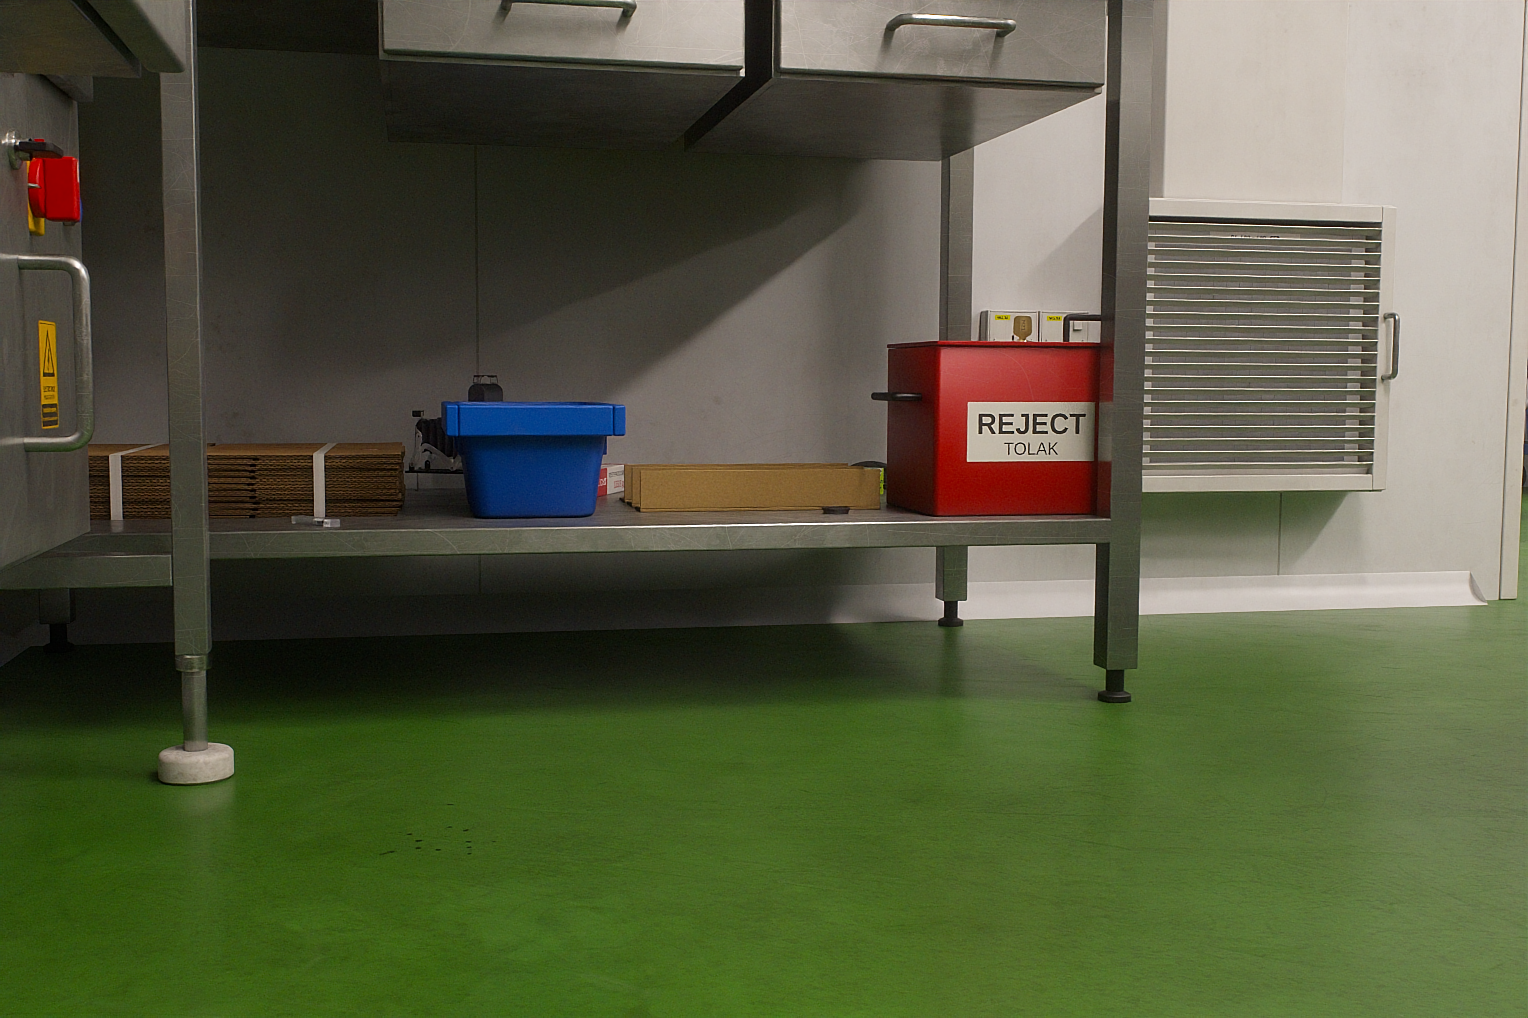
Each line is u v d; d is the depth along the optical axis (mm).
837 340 2519
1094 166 2587
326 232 2340
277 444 2086
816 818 1385
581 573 2463
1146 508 2657
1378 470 2628
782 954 1056
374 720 1773
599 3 1646
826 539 1796
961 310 2434
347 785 1489
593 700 1890
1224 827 1364
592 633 2391
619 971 1024
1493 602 2783
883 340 2536
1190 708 1862
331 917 1124
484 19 1666
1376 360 2612
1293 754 1634
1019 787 1495
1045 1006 970
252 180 2312
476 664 2125
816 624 2491
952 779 1523
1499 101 2735
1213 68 2554
